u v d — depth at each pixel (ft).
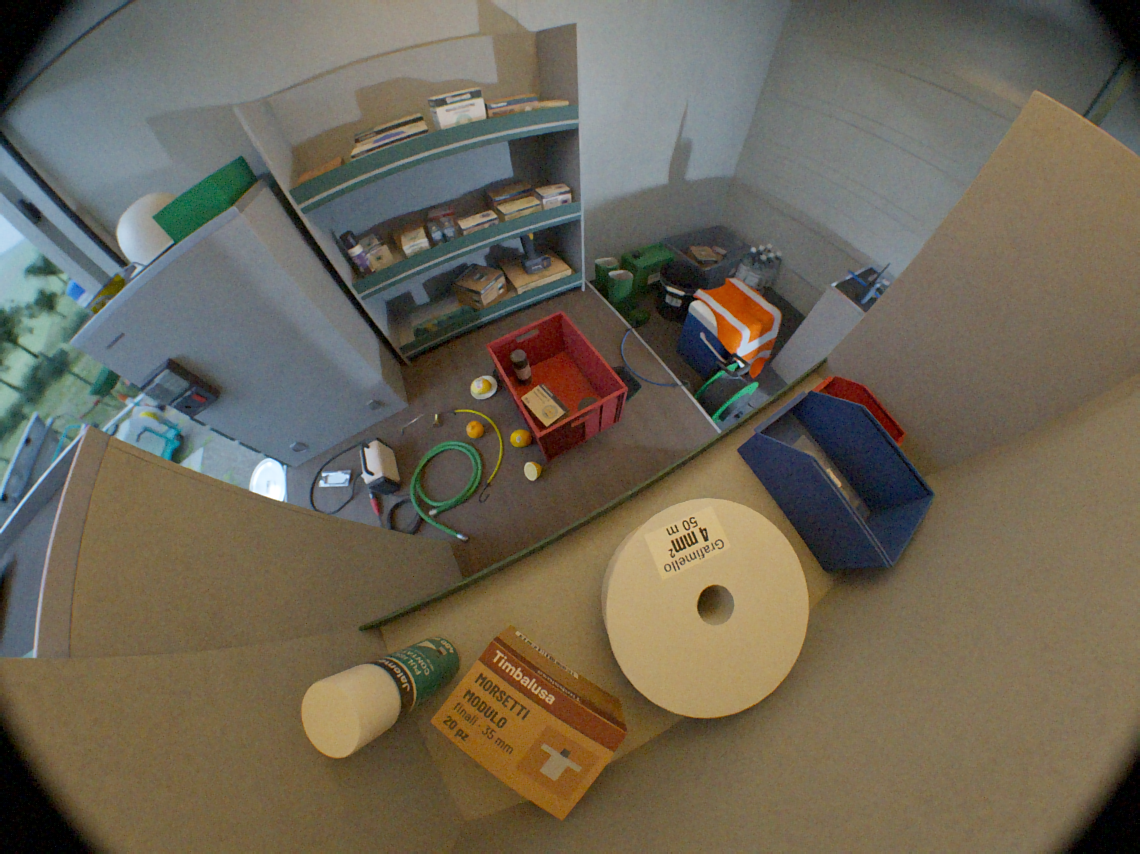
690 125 3.904
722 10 2.265
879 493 1.123
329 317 2.217
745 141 4.539
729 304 4.030
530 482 3.071
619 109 3.298
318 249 2.354
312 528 1.139
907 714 0.334
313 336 2.178
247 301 1.600
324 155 2.068
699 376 4.735
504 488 3.042
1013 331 0.596
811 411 1.378
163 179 1.232
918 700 0.342
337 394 2.797
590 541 1.247
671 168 4.575
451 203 3.279
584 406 3.234
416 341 3.680
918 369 1.051
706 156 4.606
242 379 1.975
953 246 0.701
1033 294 0.484
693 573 0.882
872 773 0.275
